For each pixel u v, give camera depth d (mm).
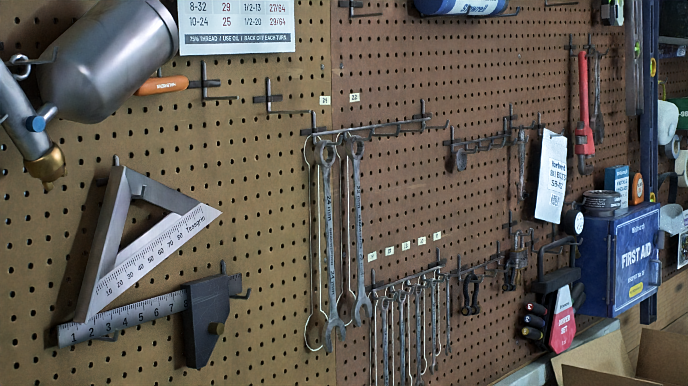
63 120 1180
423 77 1801
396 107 1738
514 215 2121
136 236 1282
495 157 2037
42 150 1066
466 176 1947
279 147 1495
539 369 2200
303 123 1537
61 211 1186
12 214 1132
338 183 1618
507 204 2092
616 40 2502
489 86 1997
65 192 1189
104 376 1255
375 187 1703
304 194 1550
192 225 1319
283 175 1507
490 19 1983
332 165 1604
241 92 1421
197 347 1342
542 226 2235
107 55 1087
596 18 2395
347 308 1660
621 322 2657
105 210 1208
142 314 1275
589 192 2378
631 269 2406
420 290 1792
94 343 1239
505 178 2077
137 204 1280
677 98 2808
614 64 2502
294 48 1475
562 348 2232
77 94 1076
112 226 1212
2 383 1136
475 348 2021
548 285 2153
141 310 1274
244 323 1458
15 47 1121
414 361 1843
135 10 1124
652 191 2633
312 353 1592
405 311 1803
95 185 1224
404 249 1786
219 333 1353
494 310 2076
